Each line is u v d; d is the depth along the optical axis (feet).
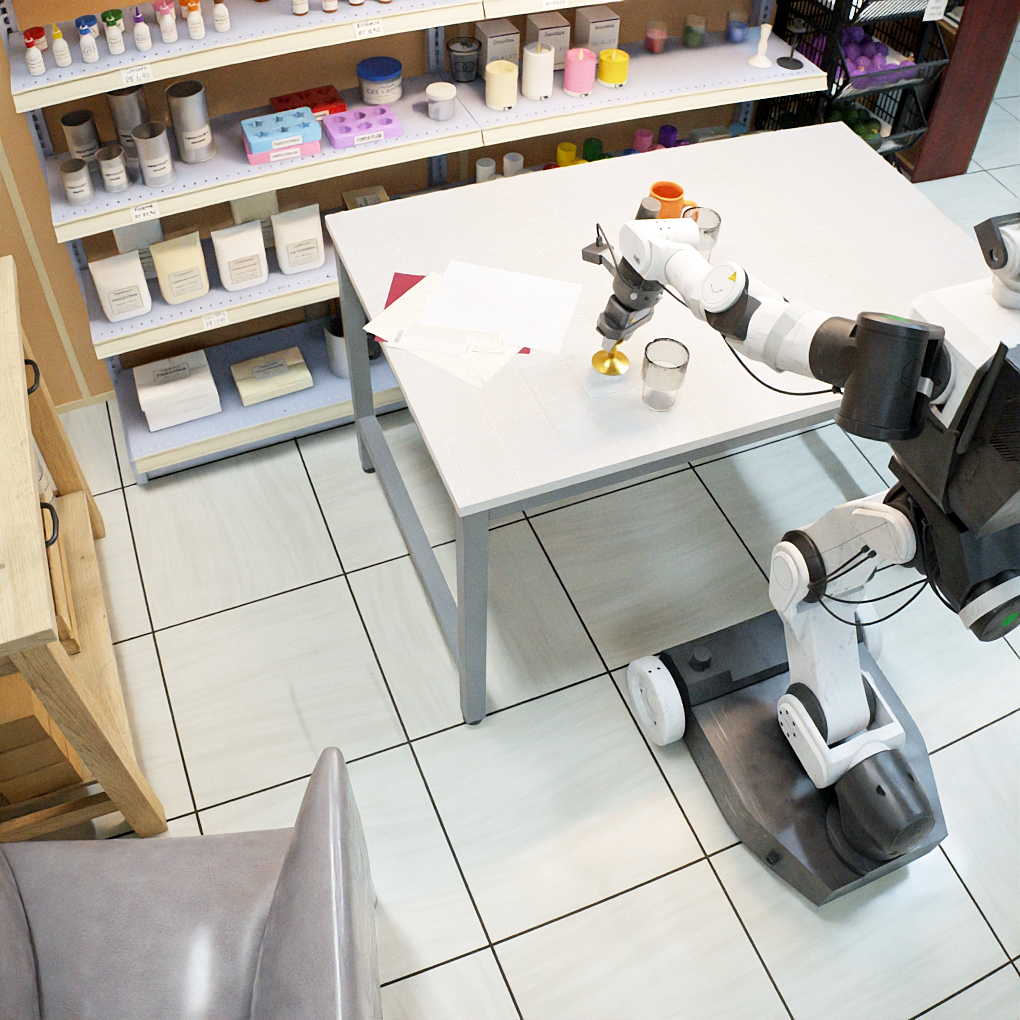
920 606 8.353
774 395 6.107
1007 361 3.890
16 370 5.916
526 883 6.825
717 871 6.891
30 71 6.172
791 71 8.544
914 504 4.924
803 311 4.321
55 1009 4.725
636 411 5.988
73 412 9.585
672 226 5.320
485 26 7.985
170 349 9.569
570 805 7.204
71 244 8.134
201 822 7.028
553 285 6.715
